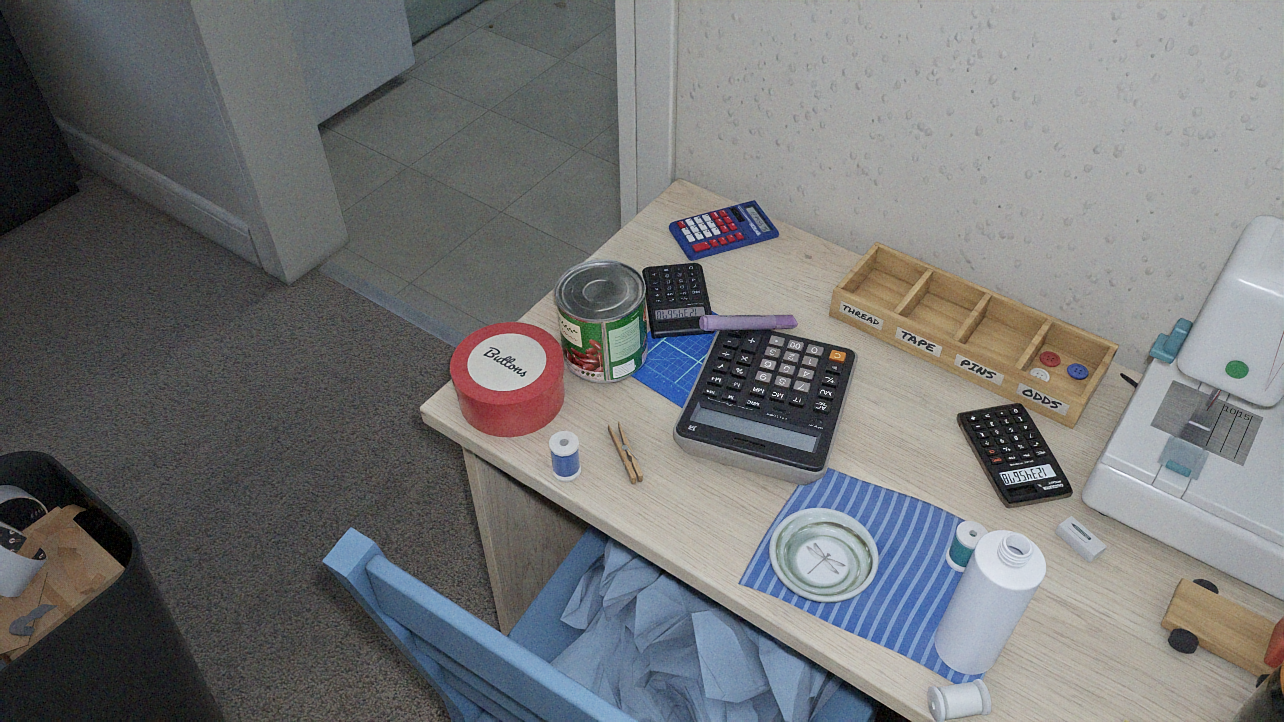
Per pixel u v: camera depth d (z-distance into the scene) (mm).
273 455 1975
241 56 1941
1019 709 853
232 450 1984
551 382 1030
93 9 2077
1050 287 1129
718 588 932
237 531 1859
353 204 2490
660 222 1280
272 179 2128
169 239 2407
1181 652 887
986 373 1076
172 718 1438
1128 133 974
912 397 1083
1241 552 900
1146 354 1109
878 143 1147
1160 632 900
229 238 2334
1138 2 898
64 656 1212
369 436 2005
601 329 1039
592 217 2451
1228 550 907
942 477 1013
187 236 2414
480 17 3087
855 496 997
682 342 1137
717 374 1076
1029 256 1120
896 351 1128
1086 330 1135
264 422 2031
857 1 1057
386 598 841
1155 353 889
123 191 2530
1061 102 994
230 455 1976
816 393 1064
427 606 799
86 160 2562
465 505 1893
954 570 942
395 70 2779
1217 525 899
